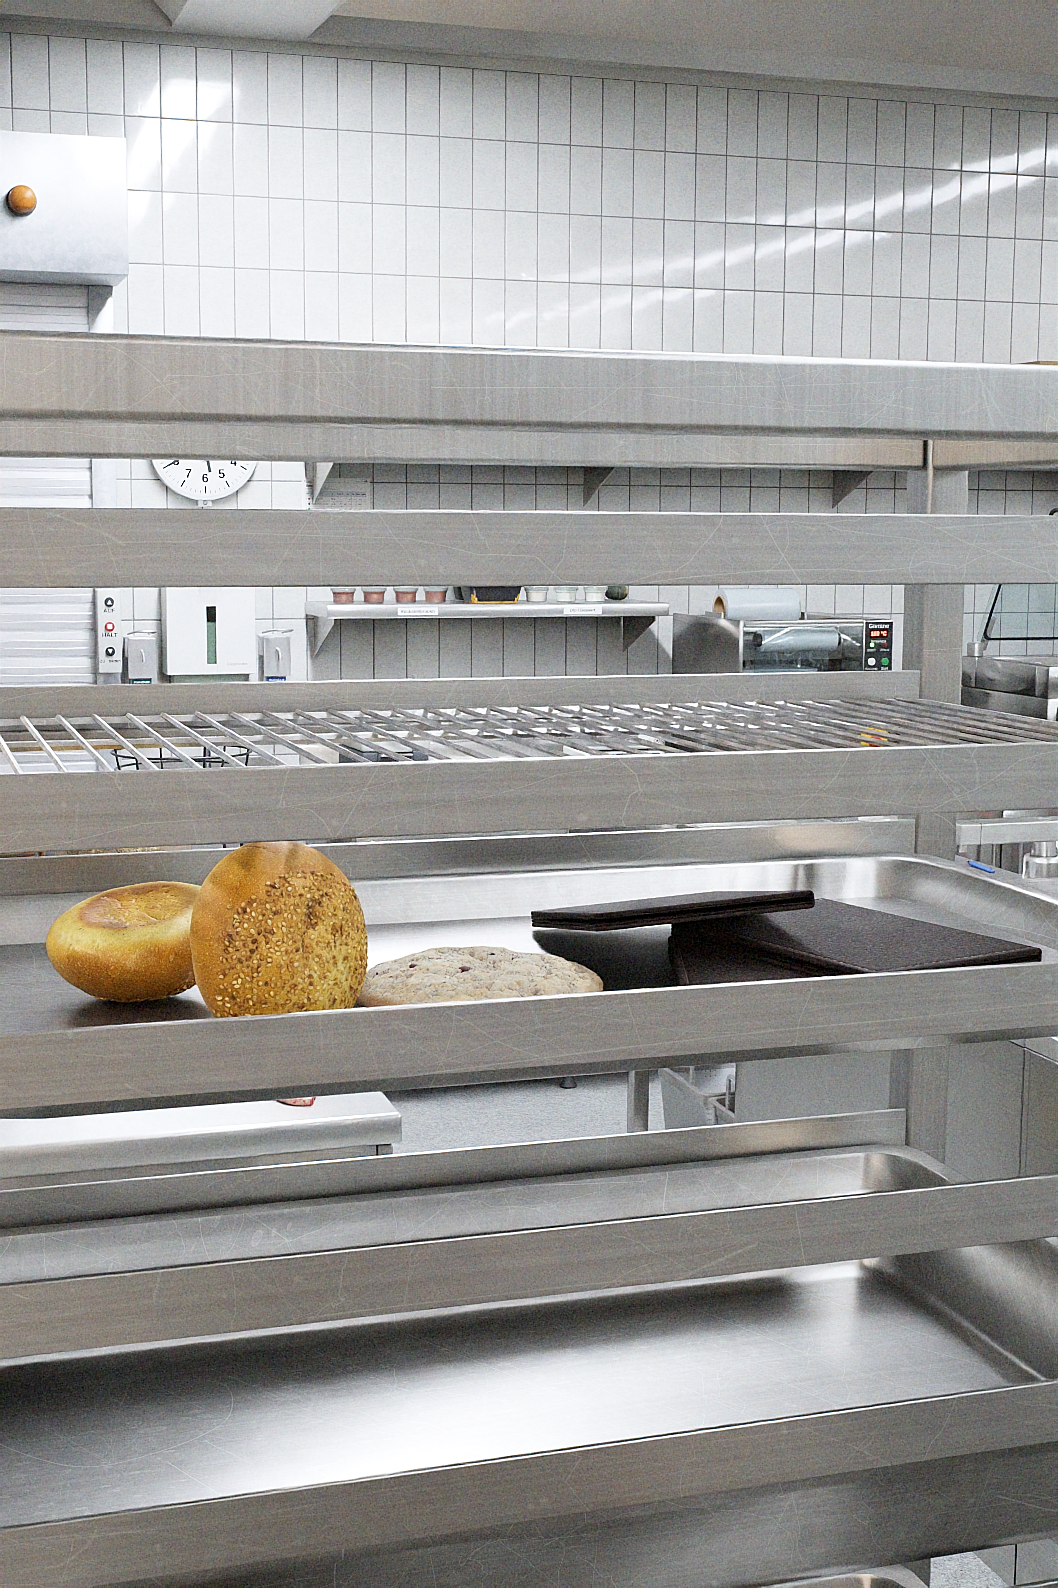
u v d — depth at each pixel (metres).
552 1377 0.944
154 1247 0.968
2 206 5.368
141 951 0.781
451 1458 0.862
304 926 0.718
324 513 0.628
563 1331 0.998
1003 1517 0.783
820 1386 0.936
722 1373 0.950
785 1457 0.721
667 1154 1.062
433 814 0.651
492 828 0.658
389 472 6.142
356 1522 0.674
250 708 0.965
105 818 0.619
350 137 5.981
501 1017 0.667
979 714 0.982
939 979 0.716
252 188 5.912
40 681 5.855
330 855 0.986
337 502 6.101
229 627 5.934
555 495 6.312
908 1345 0.984
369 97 5.983
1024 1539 0.792
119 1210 0.976
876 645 5.998
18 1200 0.960
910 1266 1.059
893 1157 1.077
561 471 6.308
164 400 0.587
